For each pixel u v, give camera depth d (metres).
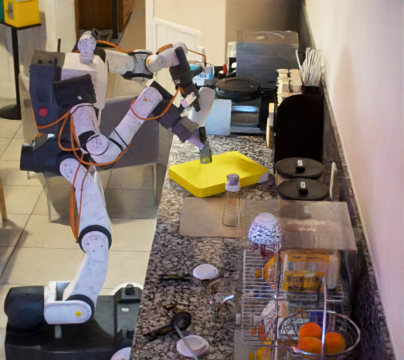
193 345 2.540
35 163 3.561
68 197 5.532
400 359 1.874
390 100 2.107
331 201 3.142
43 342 3.829
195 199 3.432
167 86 5.742
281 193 2.709
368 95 2.462
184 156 3.823
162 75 5.749
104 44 8.545
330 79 3.475
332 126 3.184
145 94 3.161
